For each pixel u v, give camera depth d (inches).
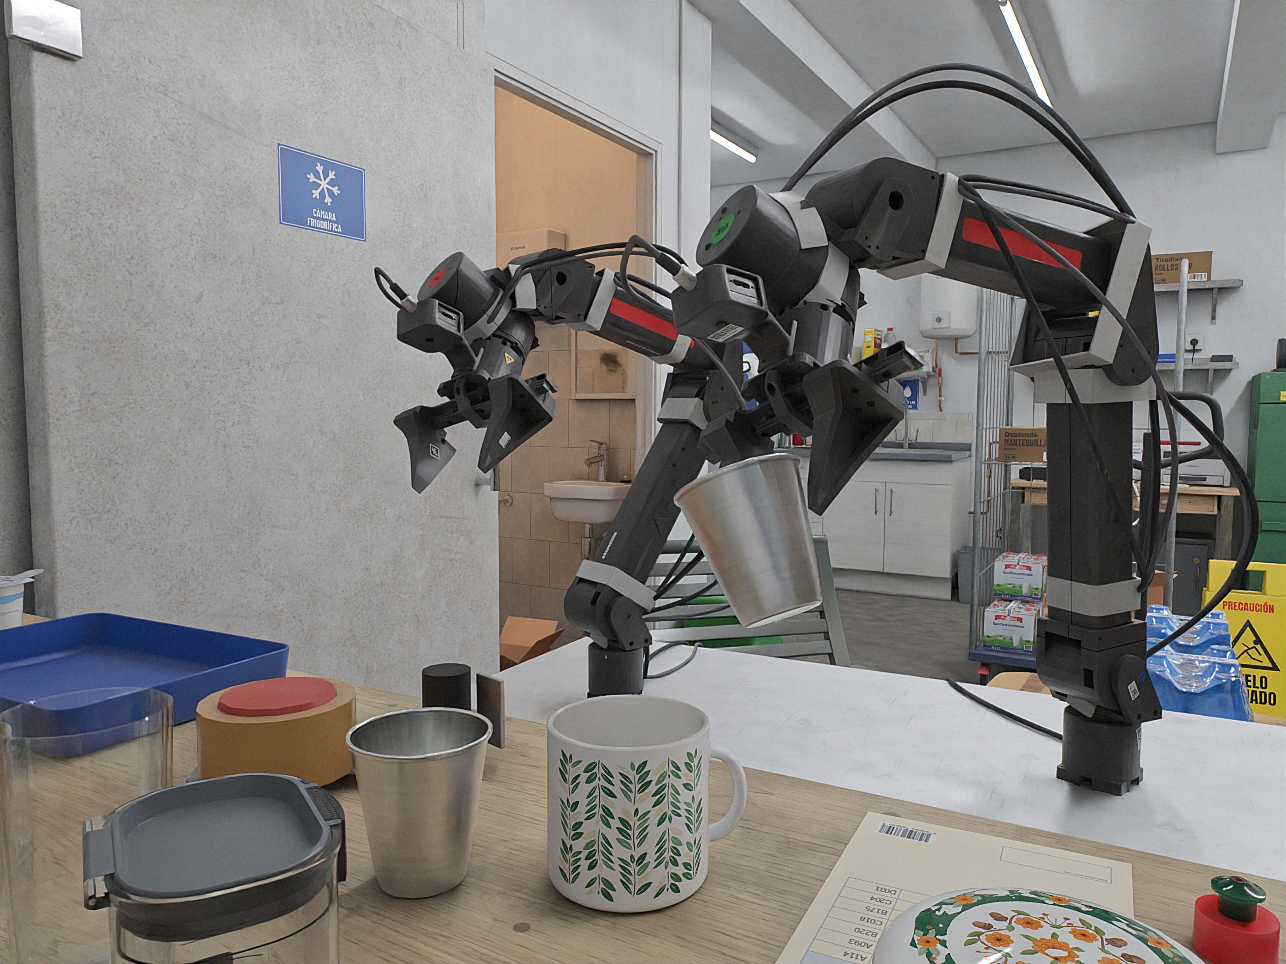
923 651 173.95
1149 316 28.31
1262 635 131.76
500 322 34.24
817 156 24.63
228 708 23.05
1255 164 201.37
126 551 55.27
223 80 59.52
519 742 27.64
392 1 75.51
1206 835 27.21
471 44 84.00
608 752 17.88
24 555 52.96
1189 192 207.81
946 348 236.43
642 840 18.01
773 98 190.43
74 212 51.87
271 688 24.58
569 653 47.27
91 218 52.69
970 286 222.82
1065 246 27.49
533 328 35.81
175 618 58.19
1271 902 18.78
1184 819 28.27
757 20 135.75
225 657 34.37
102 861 11.78
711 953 16.93
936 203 25.21
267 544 63.90
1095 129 210.43
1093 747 30.34
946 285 222.29
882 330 244.30
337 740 23.59
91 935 17.43
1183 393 97.47
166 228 56.60
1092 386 28.25
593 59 109.56
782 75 157.96
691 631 106.02
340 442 69.13
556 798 18.72
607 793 17.95
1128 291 27.71
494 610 85.84
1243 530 206.52
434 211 76.77
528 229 151.14
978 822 22.38
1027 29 153.14
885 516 224.84
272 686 24.75
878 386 21.02
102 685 32.83
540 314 35.21
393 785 18.09
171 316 57.12
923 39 159.93
